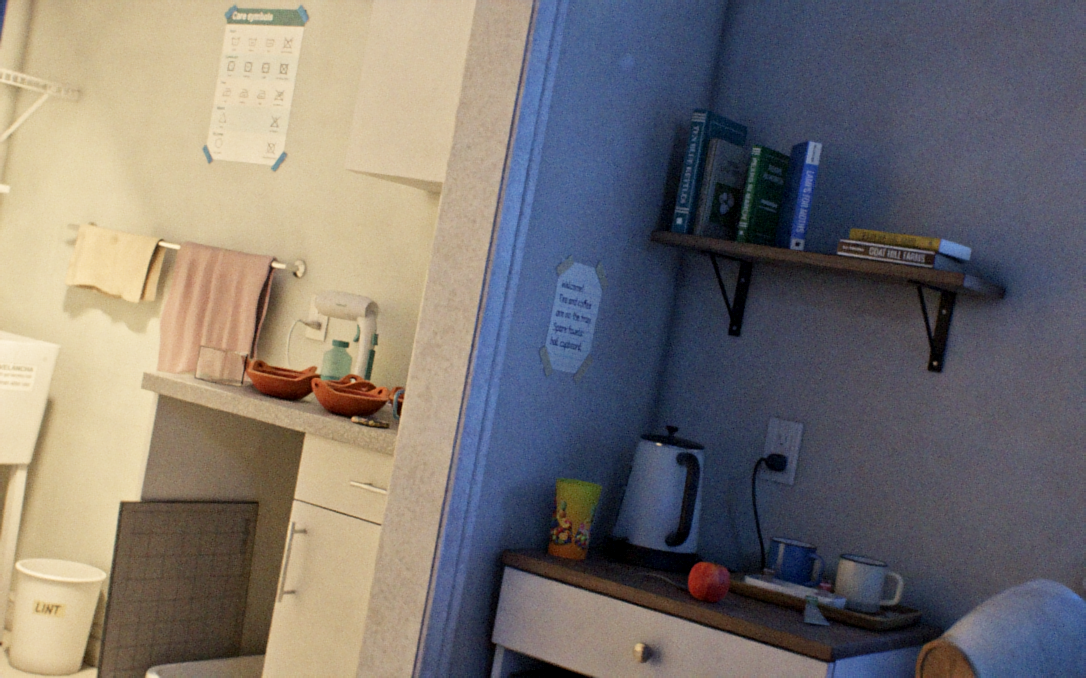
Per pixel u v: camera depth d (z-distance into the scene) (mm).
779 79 3015
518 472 2769
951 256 2673
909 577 2781
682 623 2506
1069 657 2130
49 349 4492
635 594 2550
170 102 4566
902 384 2821
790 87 3001
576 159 2768
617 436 3009
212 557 3812
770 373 2968
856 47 2932
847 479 2863
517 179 2627
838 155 2932
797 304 2951
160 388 3570
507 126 2609
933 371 2786
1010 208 2741
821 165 2949
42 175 4860
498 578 2769
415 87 3642
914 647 2622
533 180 2649
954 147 2808
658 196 2998
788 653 2400
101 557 4551
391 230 4053
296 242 4236
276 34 4348
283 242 4262
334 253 4155
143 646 3662
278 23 4348
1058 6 2726
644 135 2928
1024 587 2219
